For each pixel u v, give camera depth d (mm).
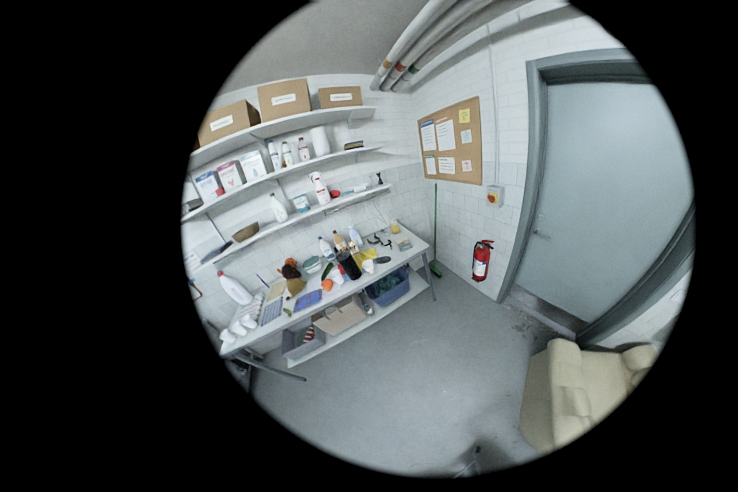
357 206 1198
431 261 2168
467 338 1097
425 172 1475
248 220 557
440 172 1287
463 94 759
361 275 850
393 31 396
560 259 851
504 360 845
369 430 372
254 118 344
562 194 710
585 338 649
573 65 264
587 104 379
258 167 471
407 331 1210
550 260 925
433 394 671
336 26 246
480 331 1141
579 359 375
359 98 692
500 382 688
